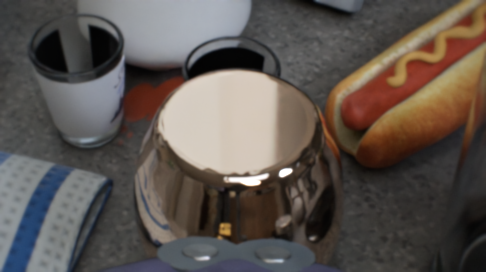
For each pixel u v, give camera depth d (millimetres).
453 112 480
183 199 375
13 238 445
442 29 509
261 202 369
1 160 475
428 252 458
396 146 466
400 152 471
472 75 485
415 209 476
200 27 509
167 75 546
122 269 219
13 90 539
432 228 468
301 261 226
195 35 509
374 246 461
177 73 547
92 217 472
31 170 472
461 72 483
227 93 398
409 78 474
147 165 389
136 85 541
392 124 460
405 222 471
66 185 467
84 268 454
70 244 447
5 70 551
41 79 471
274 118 388
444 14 513
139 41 508
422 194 483
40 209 453
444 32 494
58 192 461
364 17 581
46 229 448
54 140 512
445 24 510
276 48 562
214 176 367
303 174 374
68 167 486
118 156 503
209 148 377
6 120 523
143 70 550
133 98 532
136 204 406
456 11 513
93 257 458
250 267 220
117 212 477
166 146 379
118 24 508
